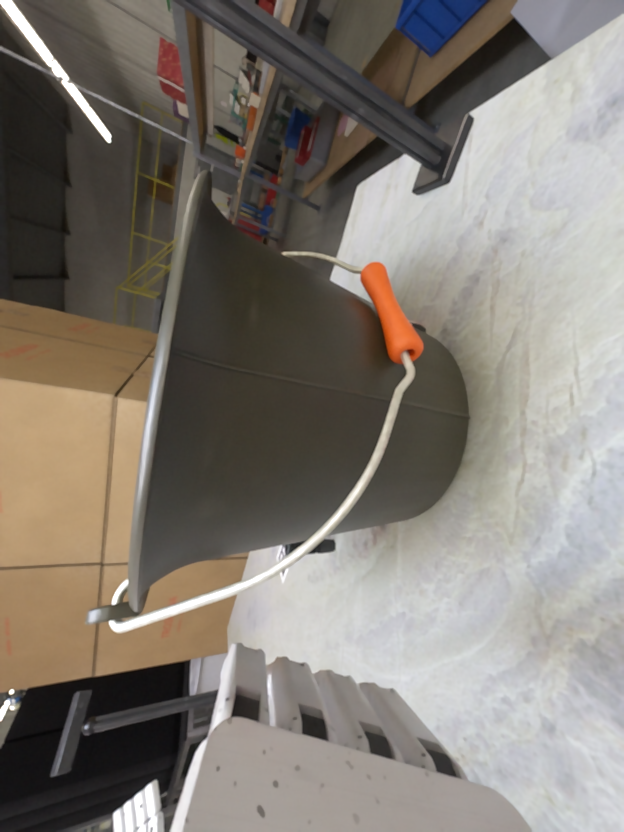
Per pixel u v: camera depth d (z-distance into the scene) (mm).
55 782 1480
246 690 88
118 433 772
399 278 377
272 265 177
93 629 1021
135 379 867
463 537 238
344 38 3490
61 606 941
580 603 166
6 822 1446
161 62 1861
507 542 207
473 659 215
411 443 209
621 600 151
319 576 446
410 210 379
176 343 118
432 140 313
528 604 189
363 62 2771
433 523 268
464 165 303
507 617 199
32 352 820
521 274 228
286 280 176
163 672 2001
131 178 11406
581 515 172
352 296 225
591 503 168
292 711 84
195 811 51
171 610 146
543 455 195
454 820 63
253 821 52
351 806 59
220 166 2911
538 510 192
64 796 1511
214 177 9410
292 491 171
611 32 197
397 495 223
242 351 142
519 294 227
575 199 201
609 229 181
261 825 52
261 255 178
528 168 237
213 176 9392
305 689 98
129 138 10944
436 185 330
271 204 4953
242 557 1113
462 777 81
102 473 809
